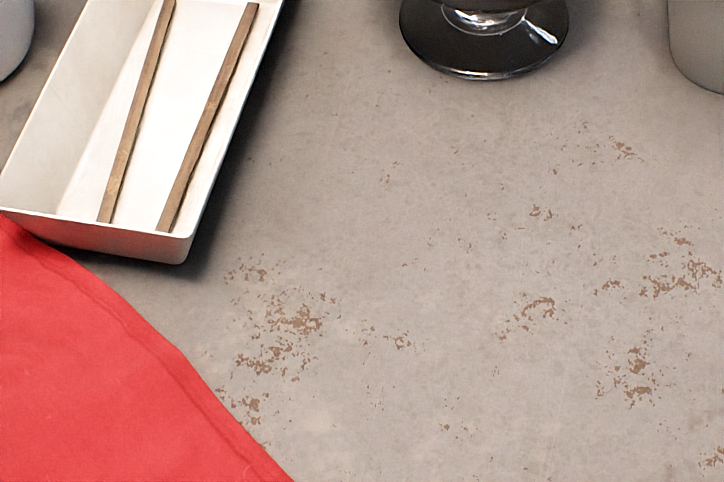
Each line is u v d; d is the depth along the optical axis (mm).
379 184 608
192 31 668
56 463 530
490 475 523
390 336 562
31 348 560
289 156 620
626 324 560
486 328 562
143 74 646
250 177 614
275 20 630
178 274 584
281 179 612
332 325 566
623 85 637
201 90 644
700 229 587
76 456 532
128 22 660
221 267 586
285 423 540
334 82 646
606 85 638
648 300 566
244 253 589
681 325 558
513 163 612
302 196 606
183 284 581
